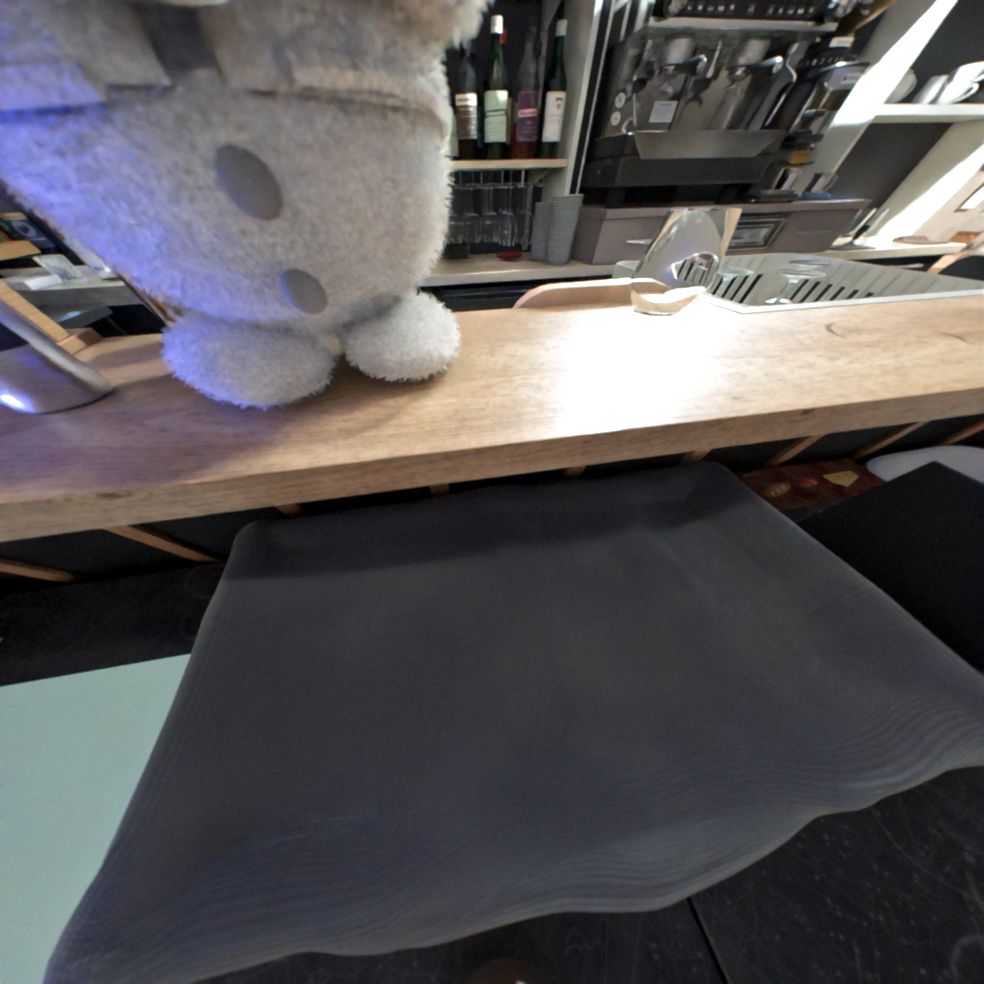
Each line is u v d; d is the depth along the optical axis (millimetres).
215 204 125
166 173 114
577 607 270
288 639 247
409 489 380
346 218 145
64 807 250
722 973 193
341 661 241
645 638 252
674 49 881
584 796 174
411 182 154
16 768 267
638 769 183
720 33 868
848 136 1258
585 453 209
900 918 205
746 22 834
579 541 322
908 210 1589
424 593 280
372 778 189
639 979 191
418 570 297
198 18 90
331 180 132
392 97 126
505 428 197
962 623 252
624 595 281
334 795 185
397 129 138
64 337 300
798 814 172
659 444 215
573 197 1099
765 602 271
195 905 148
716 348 283
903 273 546
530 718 210
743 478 446
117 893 149
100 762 269
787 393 221
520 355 281
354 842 166
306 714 215
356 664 239
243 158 114
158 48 95
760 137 1013
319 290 157
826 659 233
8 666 327
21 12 83
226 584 267
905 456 498
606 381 240
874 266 579
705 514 338
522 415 207
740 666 230
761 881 217
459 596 279
